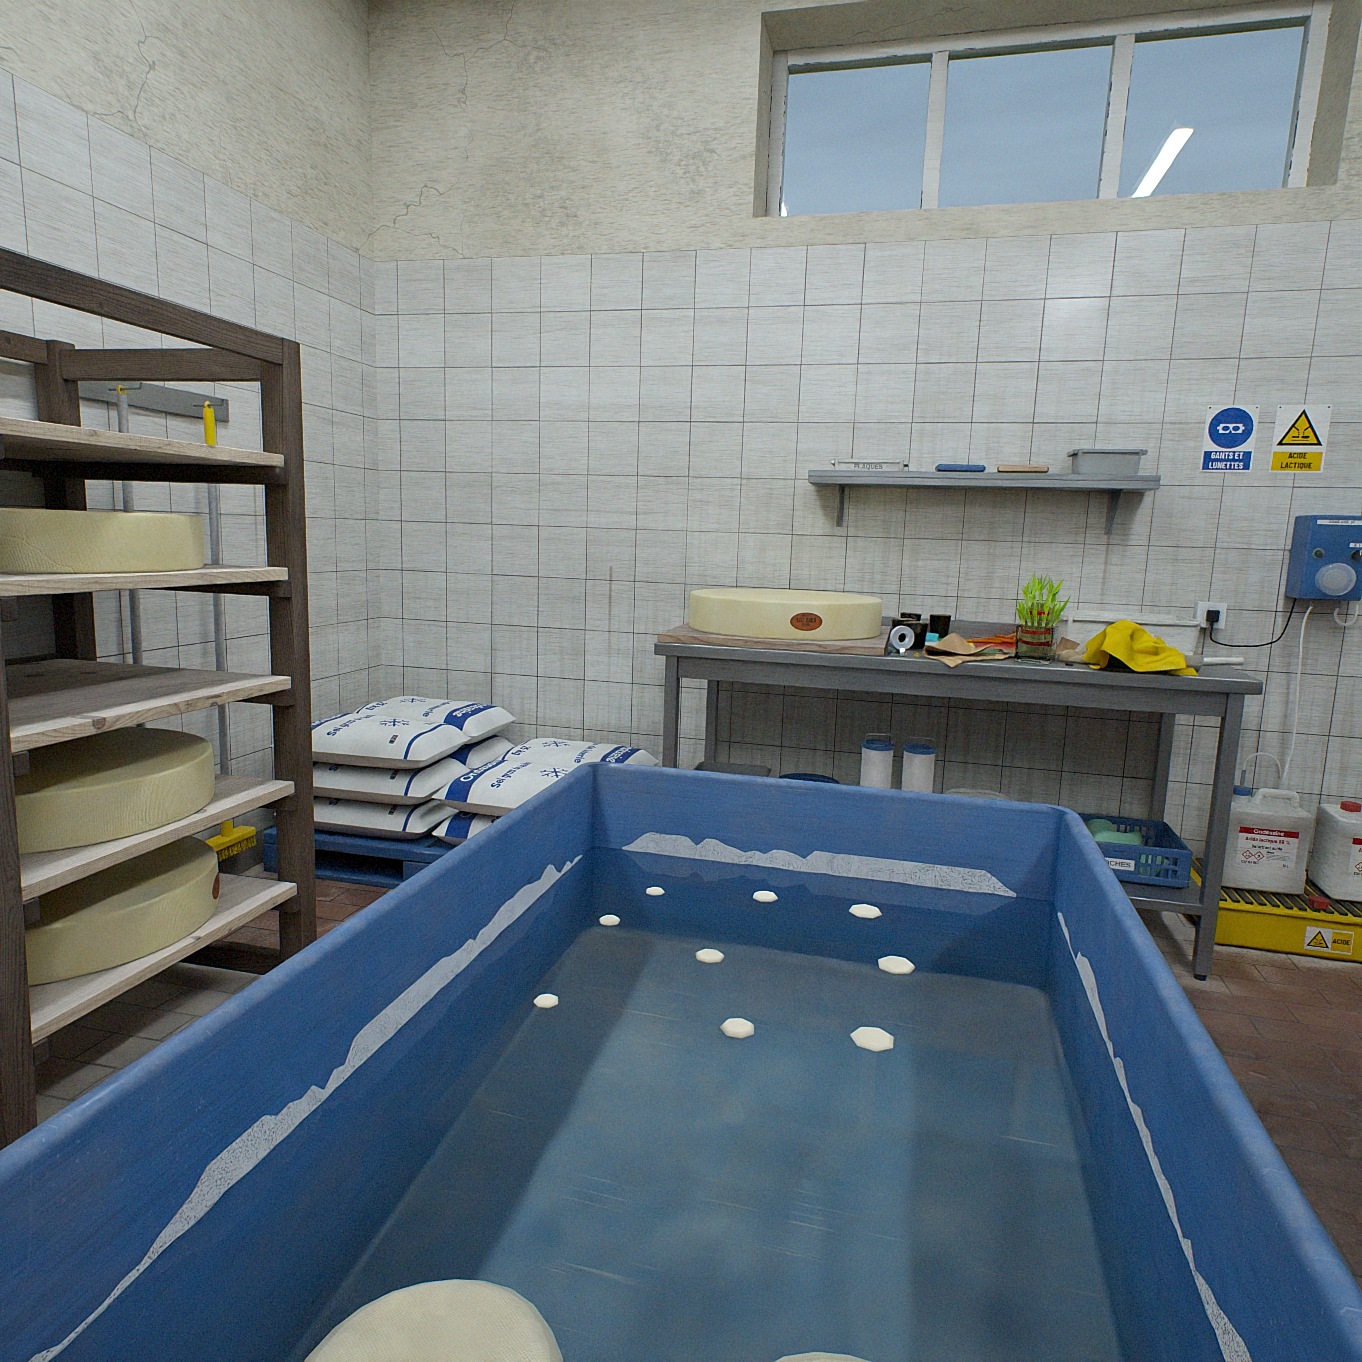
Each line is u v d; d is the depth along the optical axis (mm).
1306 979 2663
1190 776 3213
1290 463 3008
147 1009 2286
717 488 3468
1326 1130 1976
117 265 2538
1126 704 2574
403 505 3789
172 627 2803
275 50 3073
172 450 1846
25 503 2325
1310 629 3063
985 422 3212
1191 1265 537
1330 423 2970
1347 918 2755
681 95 3306
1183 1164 563
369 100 3580
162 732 2254
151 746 2116
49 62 2320
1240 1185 474
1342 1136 1959
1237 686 2467
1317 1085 2140
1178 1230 563
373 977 715
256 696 2244
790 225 3277
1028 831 1070
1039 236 3094
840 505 3341
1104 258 3057
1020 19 3208
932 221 3165
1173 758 3218
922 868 1105
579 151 3419
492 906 918
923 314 3212
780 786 1134
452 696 3857
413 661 3878
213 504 2825
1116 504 3053
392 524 3813
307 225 3276
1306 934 2788
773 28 3306
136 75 2563
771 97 3478
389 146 3592
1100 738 3265
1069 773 3307
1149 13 3157
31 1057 1634
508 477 3663
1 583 1525
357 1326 475
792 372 3345
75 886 1974
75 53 2386
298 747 2275
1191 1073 558
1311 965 2754
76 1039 2151
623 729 3694
